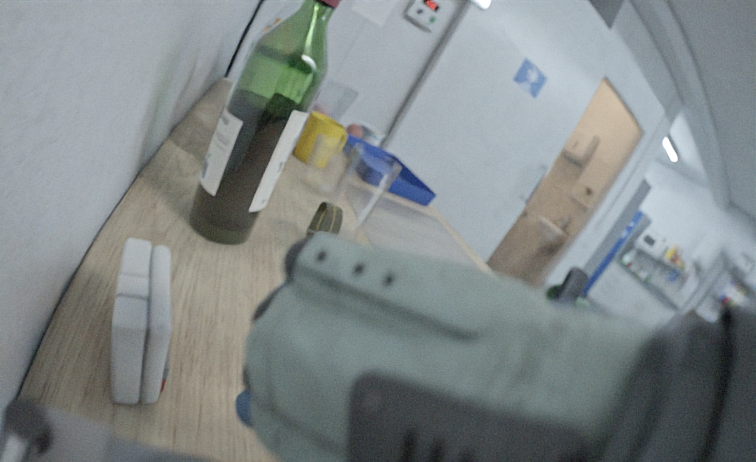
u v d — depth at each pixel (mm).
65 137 129
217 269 291
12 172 87
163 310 140
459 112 1535
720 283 3417
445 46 1359
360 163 810
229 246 329
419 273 62
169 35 245
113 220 261
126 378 136
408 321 59
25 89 79
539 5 1347
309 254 71
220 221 310
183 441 149
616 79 1930
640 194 2773
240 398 117
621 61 1865
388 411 52
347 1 1215
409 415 50
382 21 1295
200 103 692
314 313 68
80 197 178
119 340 123
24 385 112
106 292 199
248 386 78
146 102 270
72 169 151
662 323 3894
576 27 1528
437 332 56
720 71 1666
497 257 3789
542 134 1740
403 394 52
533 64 1505
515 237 3652
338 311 66
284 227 421
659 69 2001
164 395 166
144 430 140
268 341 69
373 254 68
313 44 264
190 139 501
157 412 154
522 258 3486
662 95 2148
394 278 62
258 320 74
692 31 1577
